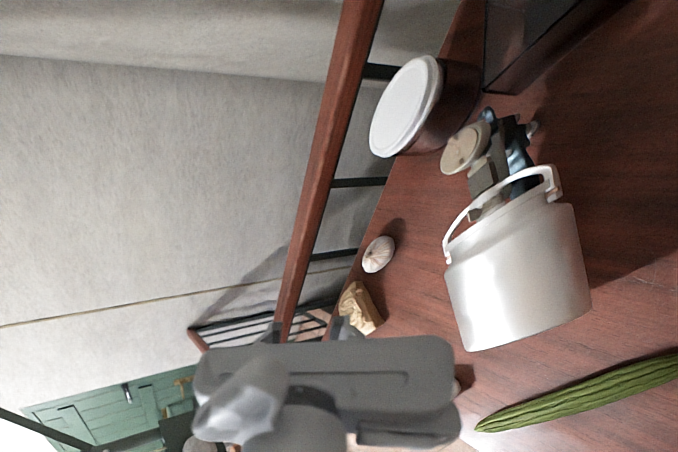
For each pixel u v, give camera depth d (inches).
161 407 67.44
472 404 16.03
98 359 49.78
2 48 22.45
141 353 52.78
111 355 50.30
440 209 14.58
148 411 65.70
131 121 29.62
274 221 44.46
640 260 9.77
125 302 44.07
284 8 17.97
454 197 13.90
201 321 53.11
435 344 6.16
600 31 9.16
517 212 9.61
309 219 17.36
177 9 17.73
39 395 50.20
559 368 12.39
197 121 31.81
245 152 35.95
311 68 29.05
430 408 5.45
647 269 9.70
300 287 21.26
